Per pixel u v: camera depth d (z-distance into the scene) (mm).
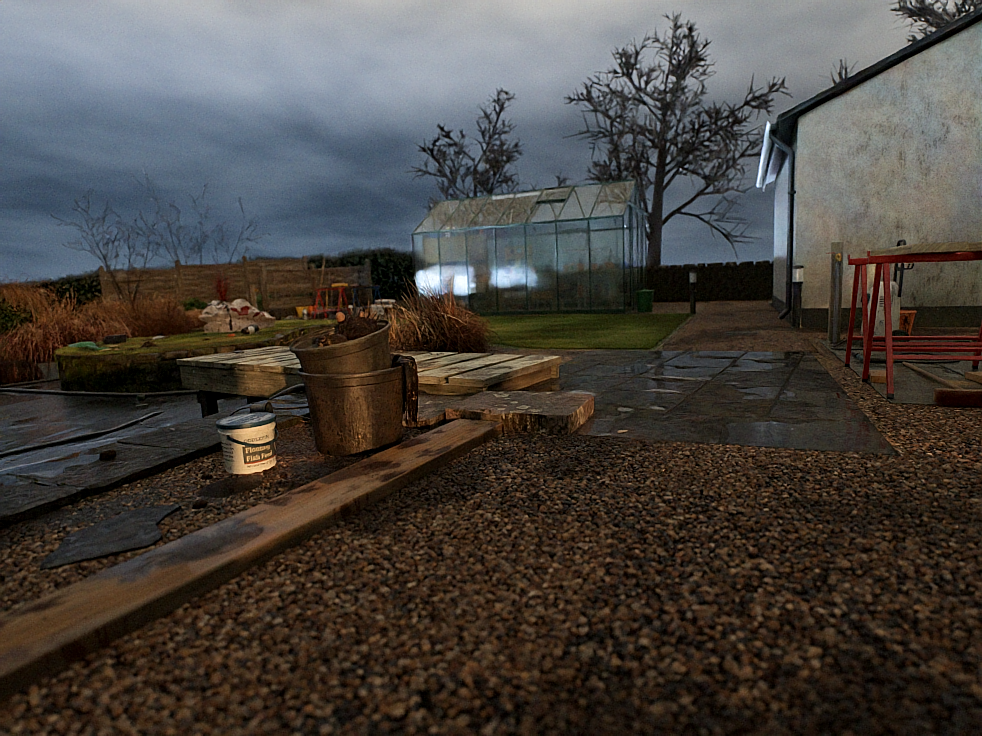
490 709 834
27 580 1268
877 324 4428
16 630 994
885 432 2162
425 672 926
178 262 15662
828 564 1199
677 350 4807
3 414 5629
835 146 5941
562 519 1507
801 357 4147
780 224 8696
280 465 2084
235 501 1731
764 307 10189
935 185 5634
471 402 2682
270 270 14148
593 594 1134
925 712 775
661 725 788
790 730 769
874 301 2905
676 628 1007
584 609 1088
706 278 13467
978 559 1180
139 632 1059
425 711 836
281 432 2574
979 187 5486
